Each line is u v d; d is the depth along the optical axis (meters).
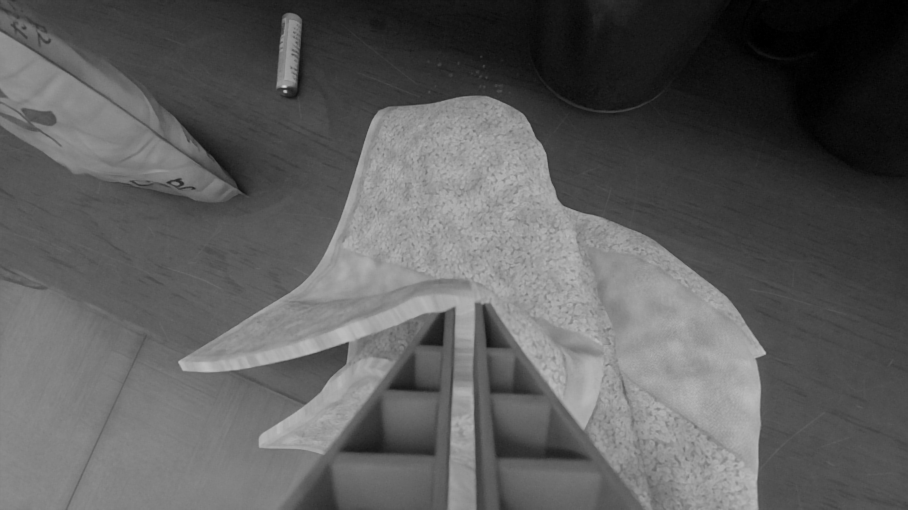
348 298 0.206
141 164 0.197
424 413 0.075
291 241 0.243
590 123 0.242
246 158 0.254
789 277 0.221
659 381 0.159
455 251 0.196
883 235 0.221
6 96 0.143
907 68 0.170
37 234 0.255
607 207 0.234
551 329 0.166
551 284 0.173
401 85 0.254
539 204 0.184
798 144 0.232
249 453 1.111
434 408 0.074
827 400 0.211
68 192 0.258
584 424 0.146
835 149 0.218
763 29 0.228
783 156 0.232
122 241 0.251
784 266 0.222
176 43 0.270
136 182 0.219
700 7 0.161
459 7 0.260
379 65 0.257
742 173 0.232
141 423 1.144
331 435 0.202
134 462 1.128
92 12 0.279
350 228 0.234
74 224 0.255
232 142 0.256
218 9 0.272
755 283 0.222
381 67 0.257
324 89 0.257
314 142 0.252
